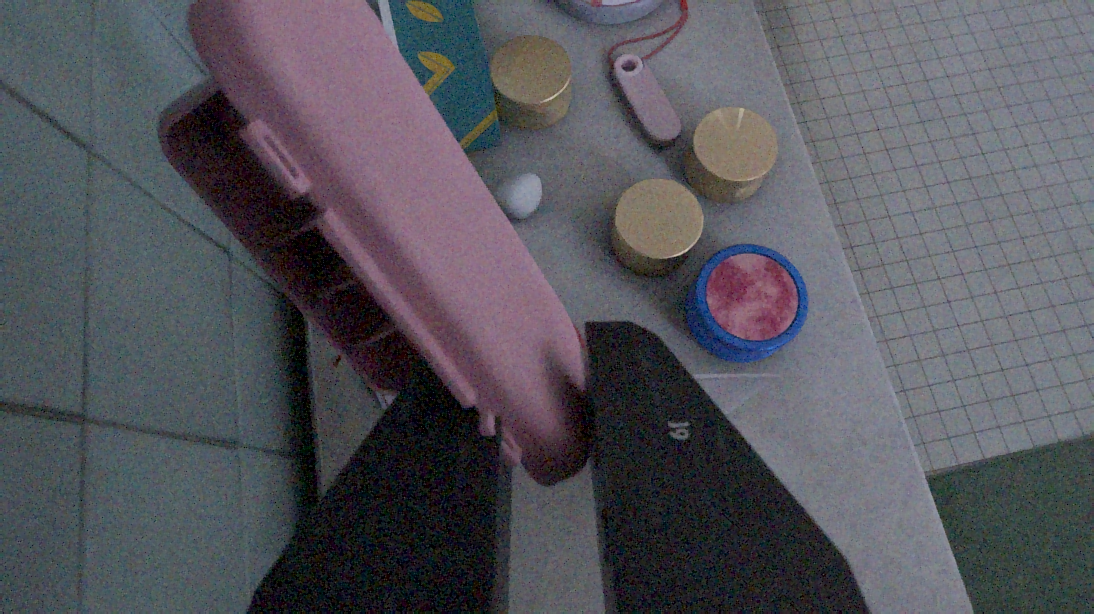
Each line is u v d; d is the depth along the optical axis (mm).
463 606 85
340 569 90
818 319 386
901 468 360
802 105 1411
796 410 369
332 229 91
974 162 1369
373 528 95
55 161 227
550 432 116
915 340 1249
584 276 394
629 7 438
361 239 95
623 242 370
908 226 1323
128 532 228
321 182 91
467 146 413
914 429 1197
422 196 108
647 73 429
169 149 161
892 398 372
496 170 416
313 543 93
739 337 350
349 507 98
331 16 108
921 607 338
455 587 87
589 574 342
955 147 1380
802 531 93
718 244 401
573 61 442
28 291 203
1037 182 1355
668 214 374
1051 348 1245
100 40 269
